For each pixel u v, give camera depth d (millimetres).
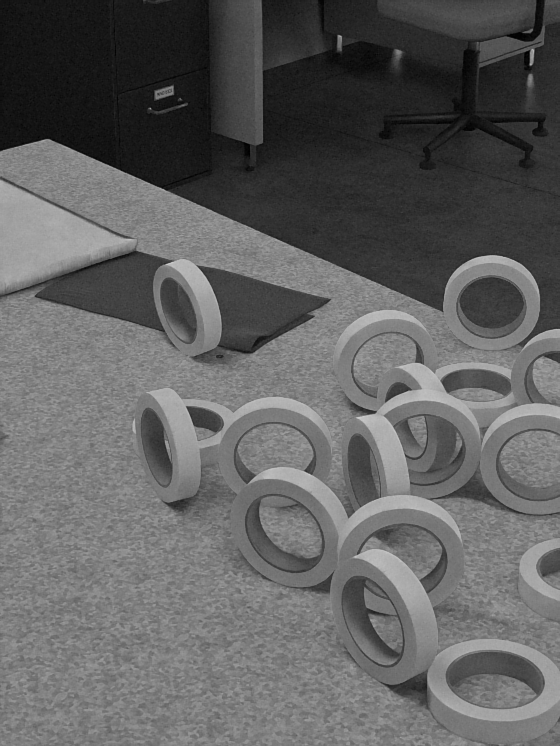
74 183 2551
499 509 1718
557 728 1410
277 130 5583
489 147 5429
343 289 2203
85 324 2110
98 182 2555
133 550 1652
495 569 1621
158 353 2037
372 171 5235
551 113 5731
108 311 2140
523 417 1663
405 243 4723
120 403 1924
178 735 1403
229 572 1618
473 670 1472
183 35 4943
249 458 1812
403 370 1748
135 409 1752
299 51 6287
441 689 1418
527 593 1562
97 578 1609
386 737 1400
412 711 1430
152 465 1750
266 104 5826
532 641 1518
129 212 2446
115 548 1656
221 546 1658
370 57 6321
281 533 1679
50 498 1740
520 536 1673
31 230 2332
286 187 5114
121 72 4811
